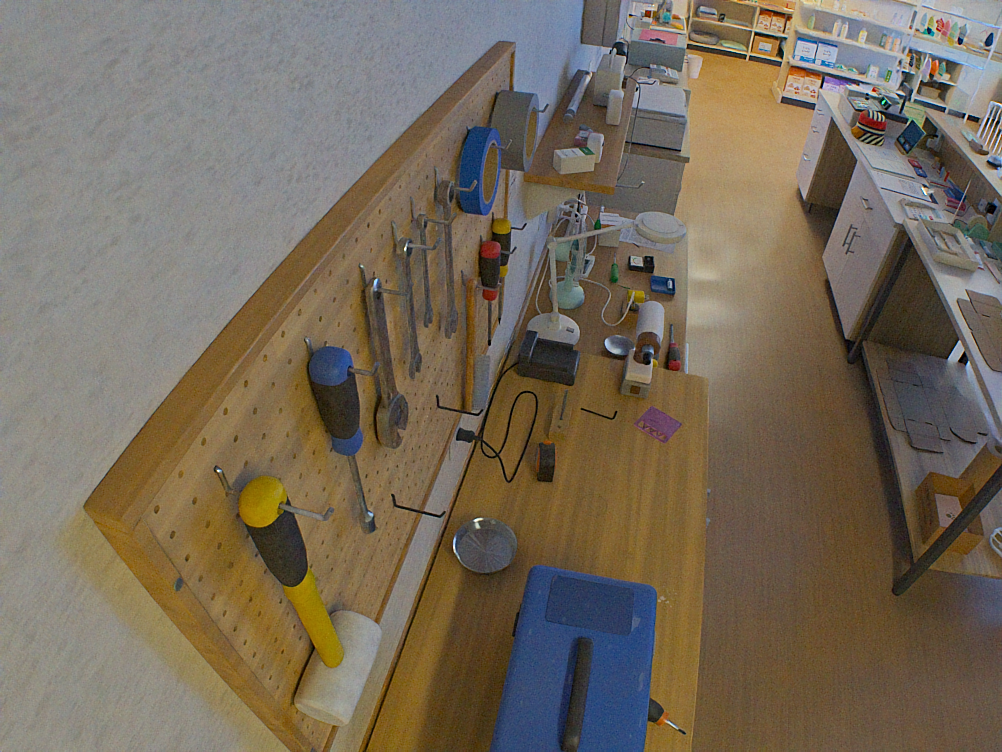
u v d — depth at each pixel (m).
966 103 6.234
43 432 0.248
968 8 5.920
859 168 2.985
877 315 2.675
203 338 0.361
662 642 1.043
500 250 0.946
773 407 2.664
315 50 0.408
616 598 0.914
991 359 1.716
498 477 1.301
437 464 0.954
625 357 1.660
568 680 0.823
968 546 1.885
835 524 2.216
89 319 0.266
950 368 2.659
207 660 0.413
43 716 0.258
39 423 0.245
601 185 1.303
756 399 2.697
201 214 0.333
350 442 0.505
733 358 2.893
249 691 0.443
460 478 1.282
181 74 0.286
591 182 1.309
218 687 0.441
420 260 0.678
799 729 1.665
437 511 1.134
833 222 3.968
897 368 2.629
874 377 2.592
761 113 5.509
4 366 0.221
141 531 0.290
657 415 1.436
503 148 0.752
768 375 2.815
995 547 1.911
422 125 0.621
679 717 0.945
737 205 4.040
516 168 0.884
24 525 0.242
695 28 7.182
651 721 0.929
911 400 2.478
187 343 0.346
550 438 1.376
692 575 1.141
